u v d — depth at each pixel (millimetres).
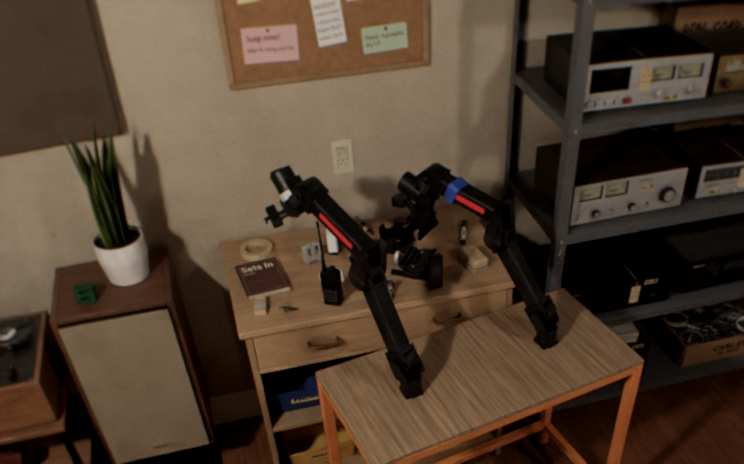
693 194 2553
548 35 2279
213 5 2081
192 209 2460
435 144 2569
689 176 2556
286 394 2480
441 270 2309
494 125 2590
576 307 2412
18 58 1965
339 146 2465
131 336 2264
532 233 2940
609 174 2392
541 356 2238
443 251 2502
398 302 2299
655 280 2683
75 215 2353
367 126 2455
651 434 3023
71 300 2245
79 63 2027
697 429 3042
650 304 2766
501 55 2434
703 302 2798
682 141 2607
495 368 2200
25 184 2239
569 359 2228
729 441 2993
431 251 2405
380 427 2028
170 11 2055
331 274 2206
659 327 3169
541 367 2202
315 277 2396
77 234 2395
